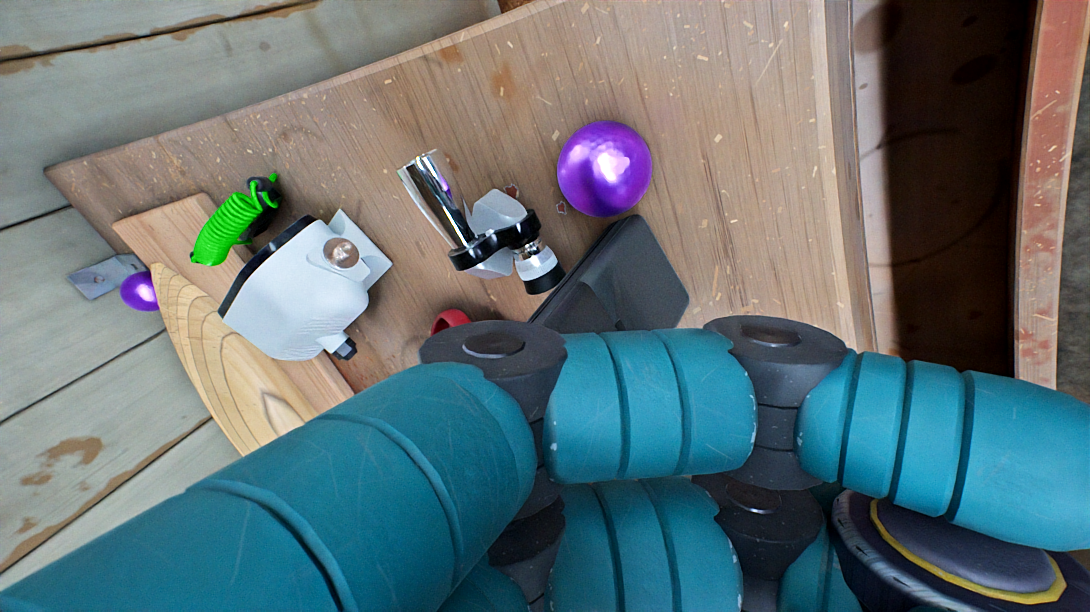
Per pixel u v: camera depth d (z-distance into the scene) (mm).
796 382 100
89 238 635
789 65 215
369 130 345
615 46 242
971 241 497
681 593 110
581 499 119
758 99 226
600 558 109
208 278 539
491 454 82
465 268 302
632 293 253
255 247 497
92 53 646
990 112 444
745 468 108
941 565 99
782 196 243
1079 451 86
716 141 243
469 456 79
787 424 103
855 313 272
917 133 470
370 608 62
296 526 61
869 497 116
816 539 113
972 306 527
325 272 383
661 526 114
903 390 97
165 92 693
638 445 98
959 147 464
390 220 385
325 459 69
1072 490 86
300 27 827
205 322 555
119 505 657
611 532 113
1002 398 92
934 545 101
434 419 79
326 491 65
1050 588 98
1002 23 417
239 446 596
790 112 224
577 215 302
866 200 514
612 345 105
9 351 591
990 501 90
